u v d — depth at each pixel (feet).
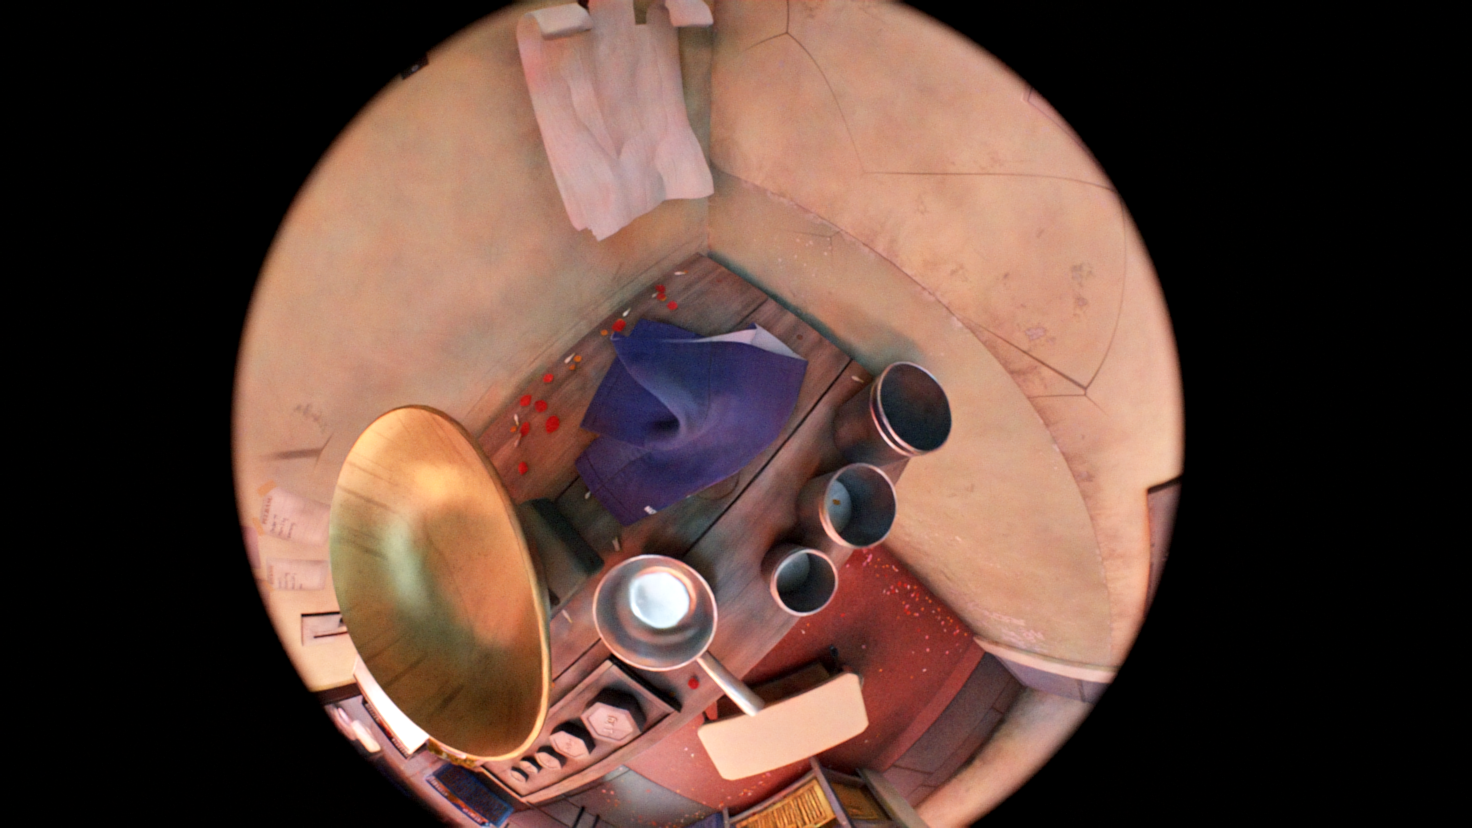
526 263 0.877
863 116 0.512
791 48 0.372
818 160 0.784
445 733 0.229
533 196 0.686
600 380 1.288
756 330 1.374
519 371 1.240
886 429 0.851
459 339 0.847
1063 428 0.677
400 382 0.703
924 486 1.883
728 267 1.724
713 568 1.070
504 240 0.732
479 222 0.606
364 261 0.343
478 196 0.533
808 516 0.990
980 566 1.870
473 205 0.543
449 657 0.442
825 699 2.251
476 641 0.495
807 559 1.079
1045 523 0.987
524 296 0.980
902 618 3.206
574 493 1.138
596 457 1.143
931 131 0.403
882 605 3.281
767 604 1.030
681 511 1.133
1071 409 0.602
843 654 3.079
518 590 0.552
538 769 0.632
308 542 0.387
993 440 1.101
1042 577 1.157
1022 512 1.141
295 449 0.308
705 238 1.609
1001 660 2.587
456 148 0.346
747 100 0.684
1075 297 0.378
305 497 0.375
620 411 1.206
